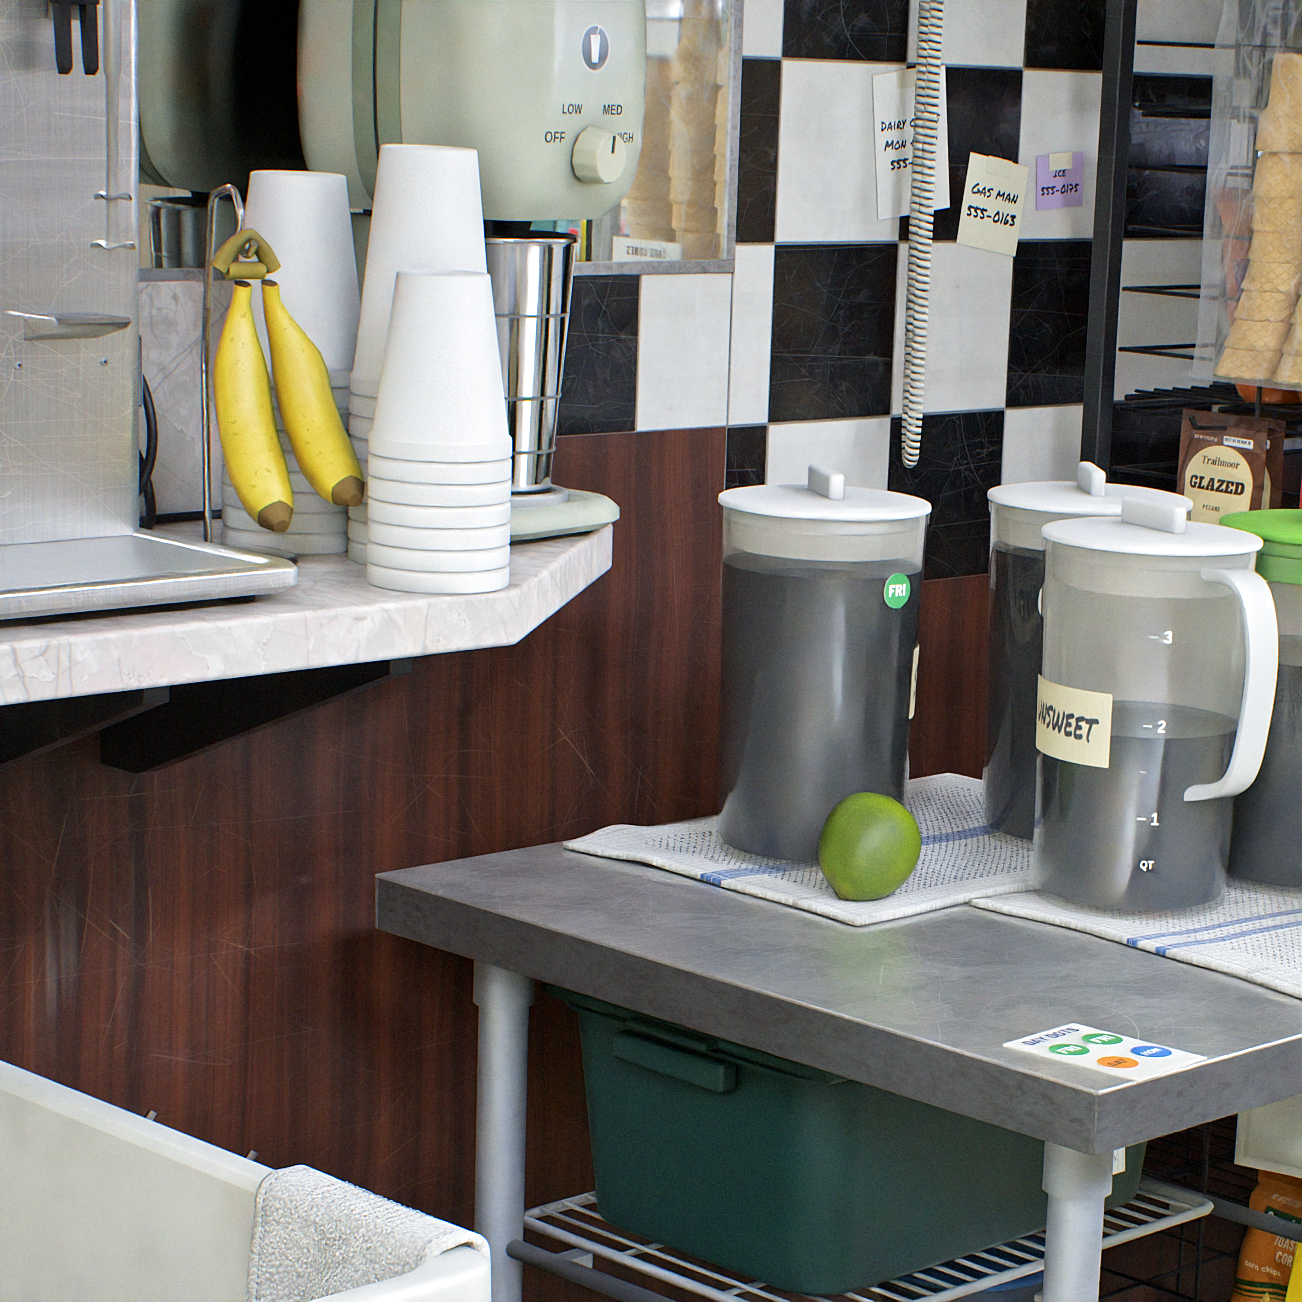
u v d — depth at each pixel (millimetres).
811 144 2780
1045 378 3039
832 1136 2367
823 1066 2188
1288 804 2488
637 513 2719
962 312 2945
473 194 2206
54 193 2089
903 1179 2425
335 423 2182
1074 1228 2134
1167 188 3112
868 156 2829
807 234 2795
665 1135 2465
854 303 2849
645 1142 2481
